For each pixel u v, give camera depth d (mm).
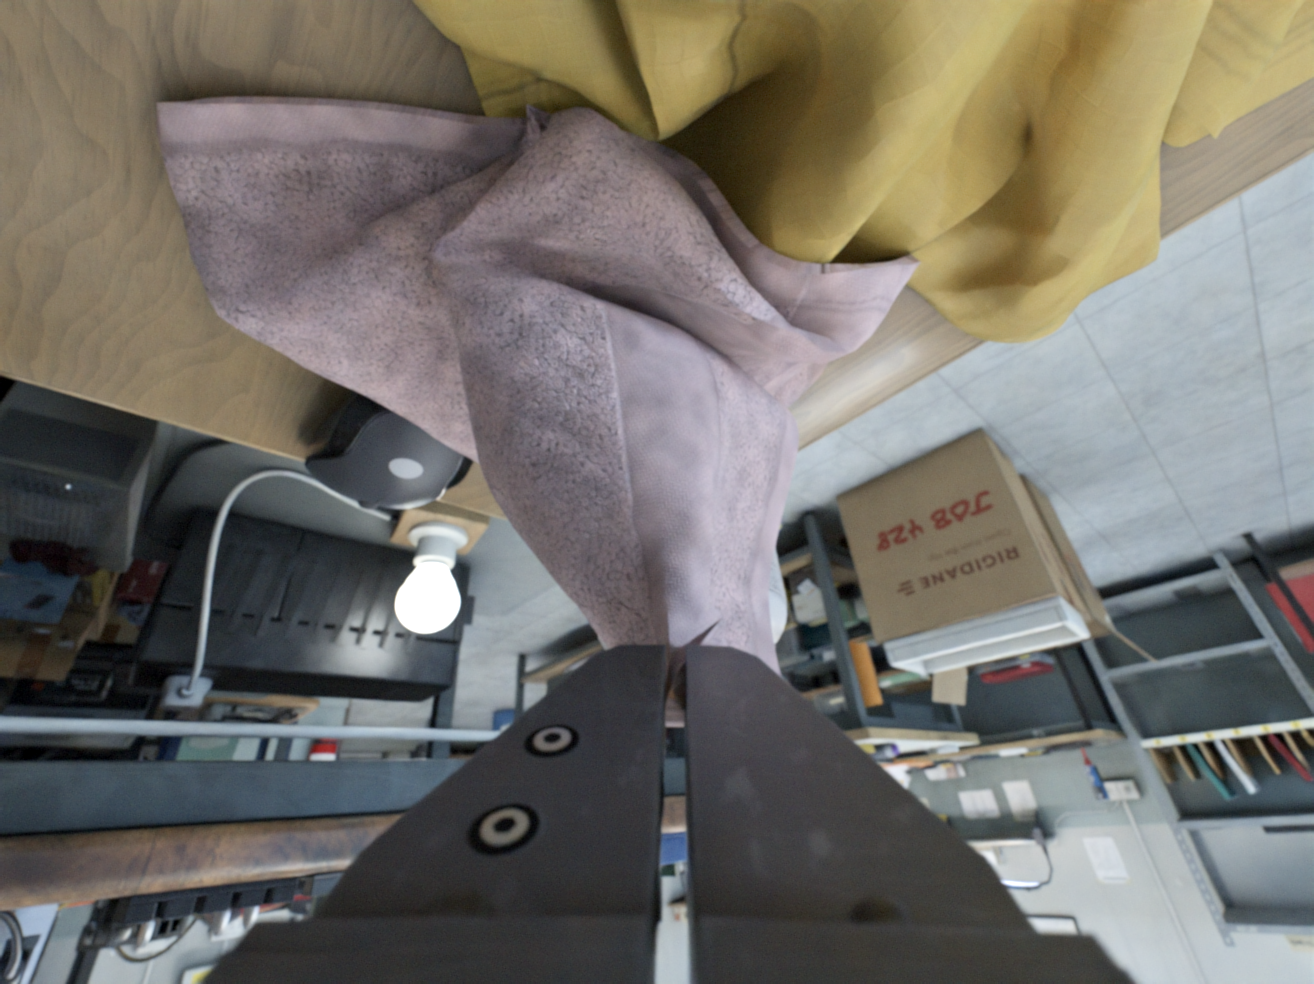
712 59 119
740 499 162
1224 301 1275
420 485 237
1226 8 134
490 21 120
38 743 2016
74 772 271
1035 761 3365
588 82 131
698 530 124
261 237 159
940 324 232
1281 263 1192
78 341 202
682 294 149
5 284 181
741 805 70
